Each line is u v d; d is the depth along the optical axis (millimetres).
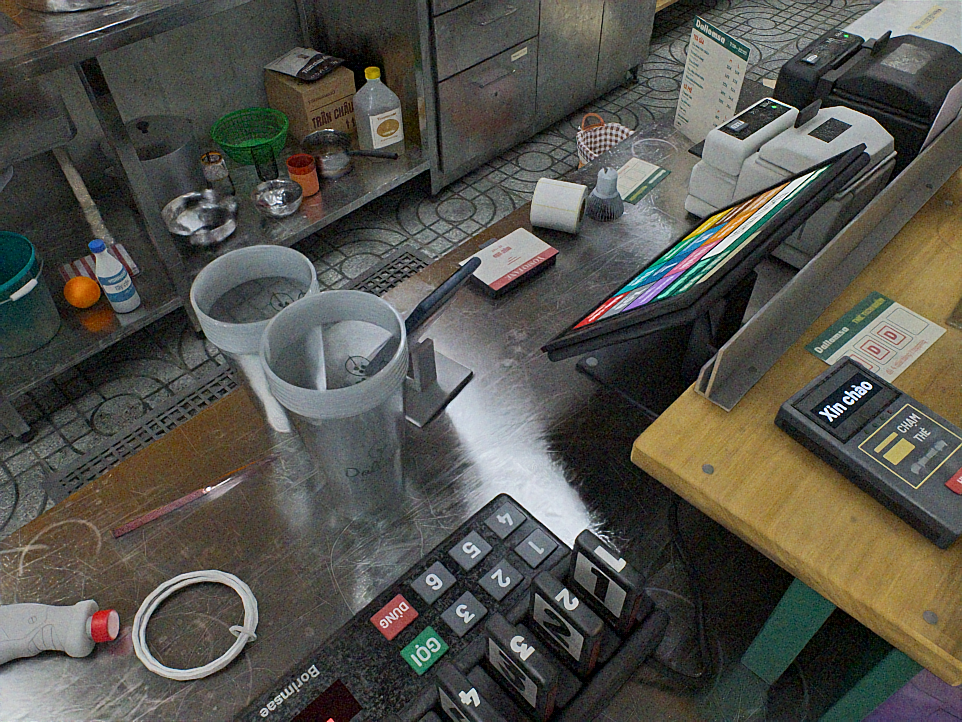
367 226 2360
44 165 2091
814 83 843
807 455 433
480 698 385
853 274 540
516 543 536
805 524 402
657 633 472
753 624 521
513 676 423
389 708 459
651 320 505
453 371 681
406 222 2372
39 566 560
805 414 427
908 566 384
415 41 2047
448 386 668
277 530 578
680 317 480
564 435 638
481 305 753
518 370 690
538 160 2611
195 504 595
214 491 601
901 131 806
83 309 1860
